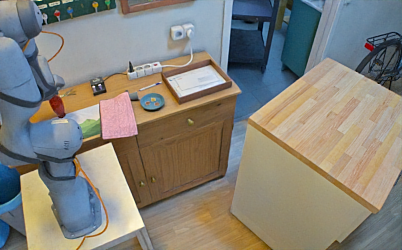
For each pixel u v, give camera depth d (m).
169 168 1.699
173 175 1.770
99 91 1.424
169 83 1.441
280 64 3.178
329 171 1.051
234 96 1.512
